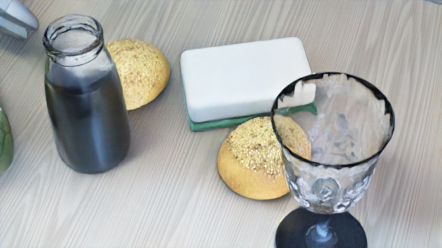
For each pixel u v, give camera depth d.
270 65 0.782
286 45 0.797
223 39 0.854
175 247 0.705
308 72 0.777
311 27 0.861
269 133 0.729
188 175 0.751
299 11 0.876
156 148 0.771
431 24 0.860
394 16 0.869
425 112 0.788
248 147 0.723
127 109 0.791
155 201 0.735
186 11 0.881
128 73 0.781
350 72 0.822
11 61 0.844
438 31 0.854
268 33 0.858
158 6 0.887
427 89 0.805
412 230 0.708
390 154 0.759
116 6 0.889
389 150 0.762
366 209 0.723
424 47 0.840
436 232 0.706
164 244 0.707
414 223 0.712
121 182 0.748
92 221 0.723
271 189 0.716
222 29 0.863
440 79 0.813
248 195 0.722
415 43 0.844
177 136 0.779
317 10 0.877
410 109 0.791
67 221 0.724
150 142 0.775
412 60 0.829
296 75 0.773
